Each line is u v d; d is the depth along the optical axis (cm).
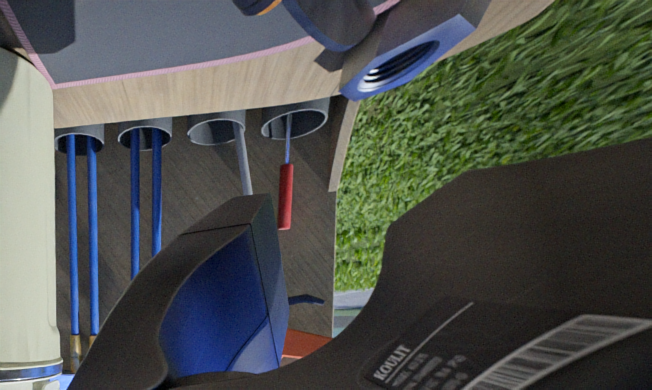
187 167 81.3
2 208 18.6
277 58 19.9
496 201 8.4
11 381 18.9
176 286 9.9
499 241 7.6
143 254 84.1
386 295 7.3
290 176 74.0
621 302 6.2
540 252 7.2
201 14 16.8
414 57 19.7
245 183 72.0
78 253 87.3
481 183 9.0
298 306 77.9
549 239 7.3
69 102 23.7
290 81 21.7
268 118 69.0
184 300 10.1
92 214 81.5
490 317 6.4
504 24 21.7
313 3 14.1
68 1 16.2
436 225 8.4
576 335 6.0
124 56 19.1
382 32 18.4
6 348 18.8
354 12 16.0
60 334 89.1
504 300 6.6
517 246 7.4
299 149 76.5
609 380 5.6
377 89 20.5
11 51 19.3
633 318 6.0
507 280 6.8
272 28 17.8
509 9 21.0
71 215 82.2
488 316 6.4
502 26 21.7
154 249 79.6
